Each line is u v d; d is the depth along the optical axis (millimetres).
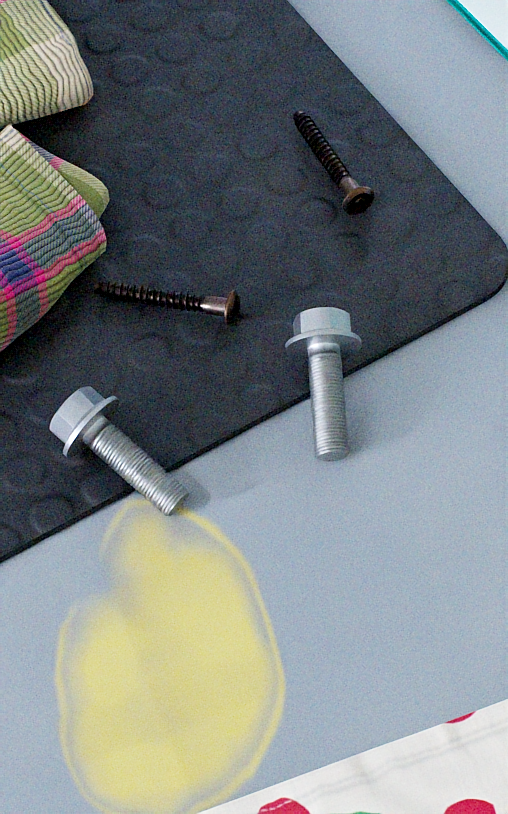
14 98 875
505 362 823
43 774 742
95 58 919
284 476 802
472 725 740
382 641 761
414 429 809
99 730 749
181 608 773
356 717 745
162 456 805
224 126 893
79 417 790
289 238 858
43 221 848
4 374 831
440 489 794
